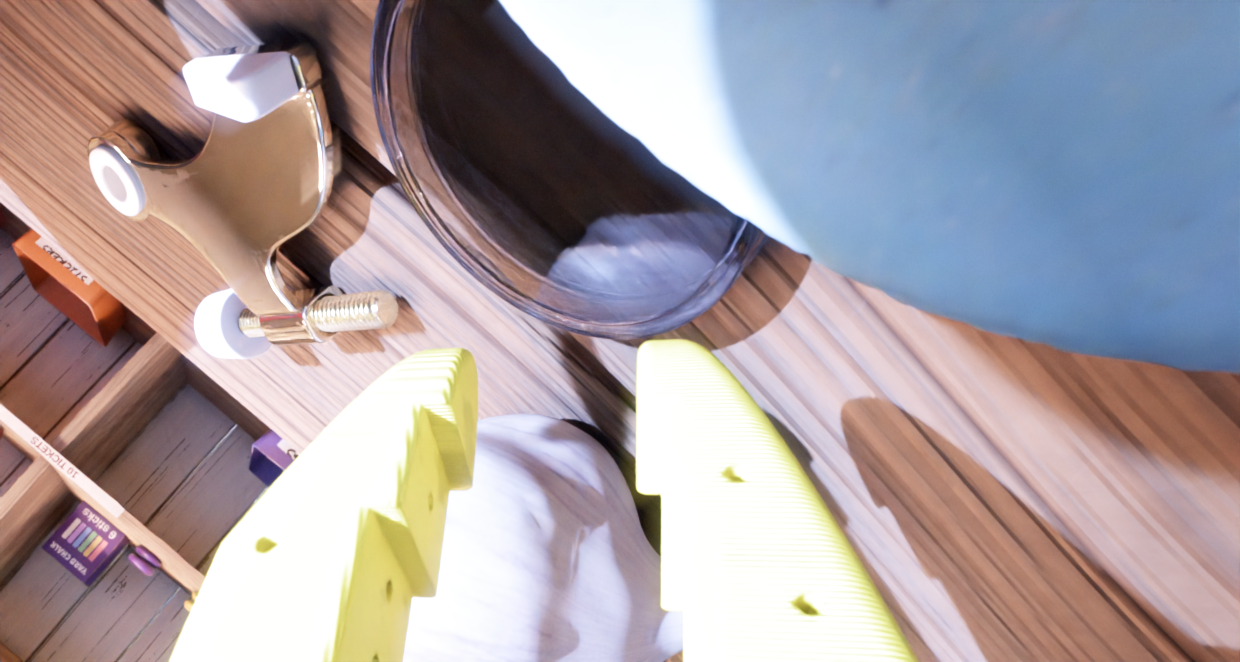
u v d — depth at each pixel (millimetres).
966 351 65
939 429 74
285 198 108
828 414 82
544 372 114
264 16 88
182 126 120
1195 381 56
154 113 121
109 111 130
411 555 57
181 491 1544
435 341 127
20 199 197
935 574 90
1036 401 65
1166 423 60
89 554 1379
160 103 118
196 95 94
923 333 67
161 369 1364
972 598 89
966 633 94
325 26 83
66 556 1375
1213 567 67
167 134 124
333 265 127
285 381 186
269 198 110
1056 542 75
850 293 69
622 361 100
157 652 1529
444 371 57
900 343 69
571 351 109
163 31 102
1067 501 70
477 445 102
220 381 217
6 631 1472
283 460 1351
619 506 111
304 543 52
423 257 109
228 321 149
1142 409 60
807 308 73
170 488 1540
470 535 98
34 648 1482
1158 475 63
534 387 119
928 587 93
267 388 198
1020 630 87
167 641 1533
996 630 90
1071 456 67
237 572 52
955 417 71
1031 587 81
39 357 1492
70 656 1495
